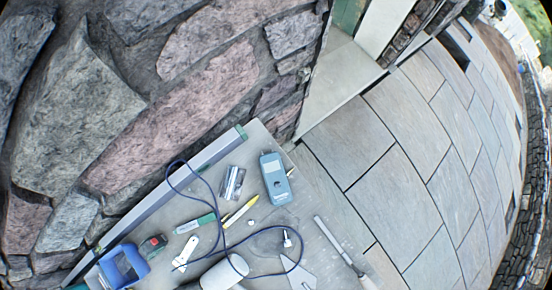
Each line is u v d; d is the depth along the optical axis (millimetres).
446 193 1170
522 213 931
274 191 420
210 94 344
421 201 1168
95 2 81
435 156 1244
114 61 154
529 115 1328
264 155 438
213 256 411
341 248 408
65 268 359
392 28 1031
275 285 394
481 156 1232
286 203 439
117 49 146
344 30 1466
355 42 1465
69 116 126
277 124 756
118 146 251
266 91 474
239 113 481
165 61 210
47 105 89
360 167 1233
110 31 121
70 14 65
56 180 161
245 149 467
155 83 235
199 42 223
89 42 99
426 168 1224
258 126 479
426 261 1054
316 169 1236
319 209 435
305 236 422
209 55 263
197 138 450
